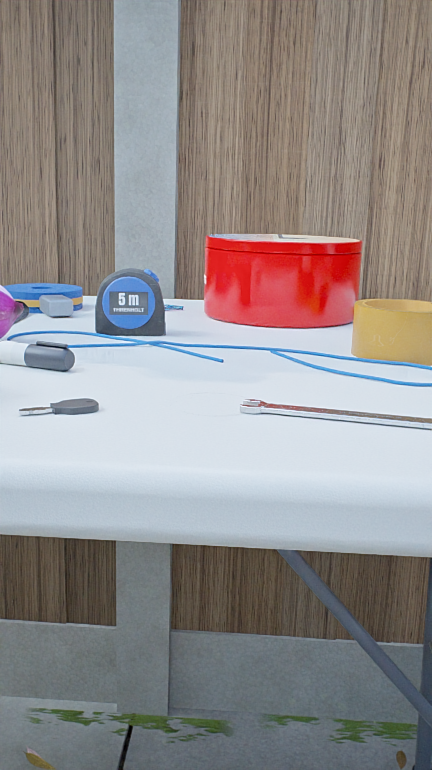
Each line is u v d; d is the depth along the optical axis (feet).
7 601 4.270
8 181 3.705
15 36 3.540
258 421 1.581
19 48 3.551
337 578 4.098
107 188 3.681
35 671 4.337
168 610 4.104
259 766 3.902
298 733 4.153
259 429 1.525
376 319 2.182
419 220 3.625
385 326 2.168
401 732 4.183
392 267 3.689
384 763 3.948
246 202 3.661
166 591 4.077
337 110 3.530
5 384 1.827
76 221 3.732
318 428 1.544
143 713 4.271
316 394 1.817
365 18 3.424
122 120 3.505
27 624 4.266
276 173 3.618
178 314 3.010
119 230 3.628
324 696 4.258
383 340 2.179
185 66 3.529
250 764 3.914
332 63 3.483
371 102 3.507
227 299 2.800
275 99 3.538
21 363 2.007
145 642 4.161
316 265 2.695
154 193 3.576
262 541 1.293
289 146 3.584
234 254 2.741
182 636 4.222
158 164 3.542
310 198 3.637
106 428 1.503
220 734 4.127
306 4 3.431
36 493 1.292
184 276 3.766
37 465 1.305
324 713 4.284
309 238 2.963
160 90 3.463
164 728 4.160
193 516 1.284
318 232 3.671
